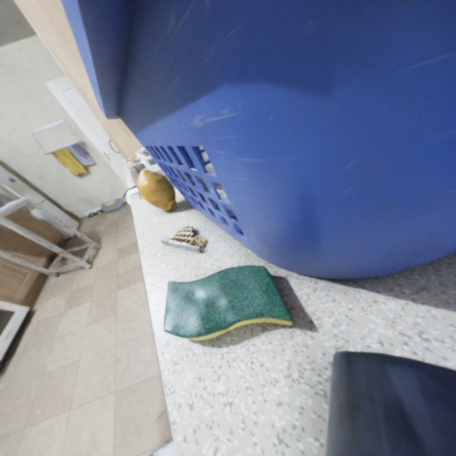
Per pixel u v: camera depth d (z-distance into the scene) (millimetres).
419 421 55
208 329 129
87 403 801
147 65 77
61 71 1933
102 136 2380
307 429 93
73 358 1003
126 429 689
